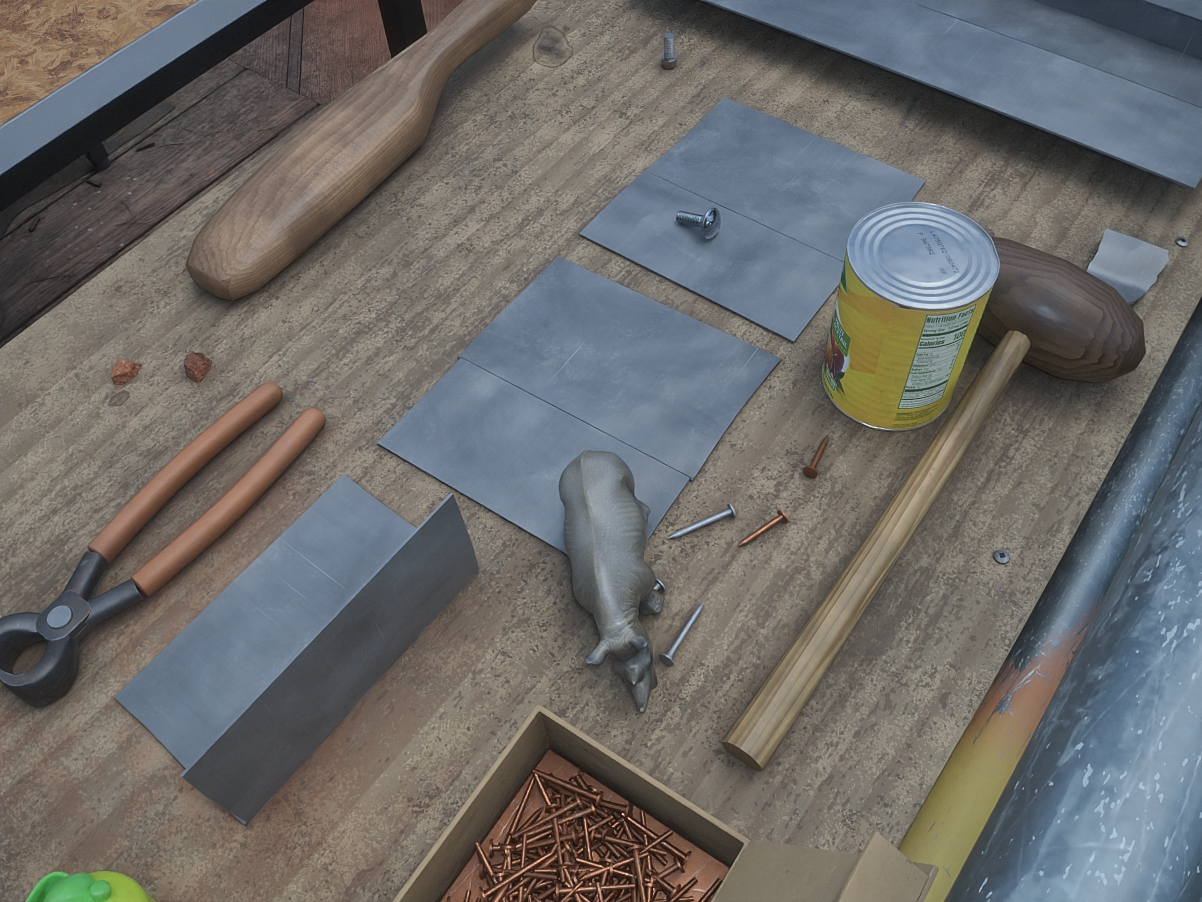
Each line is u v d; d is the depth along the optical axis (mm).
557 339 613
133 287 659
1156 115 673
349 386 602
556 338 614
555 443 570
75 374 618
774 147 707
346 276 655
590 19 811
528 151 719
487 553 533
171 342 629
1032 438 560
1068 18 785
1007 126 715
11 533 553
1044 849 209
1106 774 216
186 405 600
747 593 514
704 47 783
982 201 671
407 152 705
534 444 570
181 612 521
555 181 699
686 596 514
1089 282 547
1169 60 750
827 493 546
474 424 580
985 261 502
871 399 550
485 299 638
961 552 522
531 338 615
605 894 397
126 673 502
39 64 782
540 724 420
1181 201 665
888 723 472
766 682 470
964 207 668
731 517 540
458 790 463
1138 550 262
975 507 537
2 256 1852
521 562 530
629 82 760
